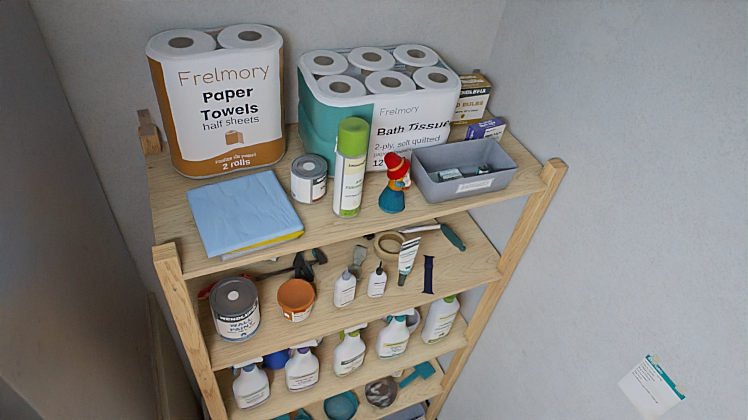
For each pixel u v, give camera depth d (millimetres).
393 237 1390
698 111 790
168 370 1271
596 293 1097
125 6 831
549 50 1076
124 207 1127
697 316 869
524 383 1450
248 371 1240
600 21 933
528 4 1105
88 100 917
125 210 1134
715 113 765
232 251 832
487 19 1189
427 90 954
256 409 1377
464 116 1224
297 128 1141
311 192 934
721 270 809
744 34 699
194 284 1201
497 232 1421
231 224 859
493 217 1424
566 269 1175
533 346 1369
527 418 1474
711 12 736
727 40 723
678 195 857
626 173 953
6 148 517
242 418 1353
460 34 1187
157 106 987
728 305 809
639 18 854
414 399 1862
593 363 1152
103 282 845
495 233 1431
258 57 838
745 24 695
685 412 932
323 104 894
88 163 940
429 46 1173
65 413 516
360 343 1415
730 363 825
